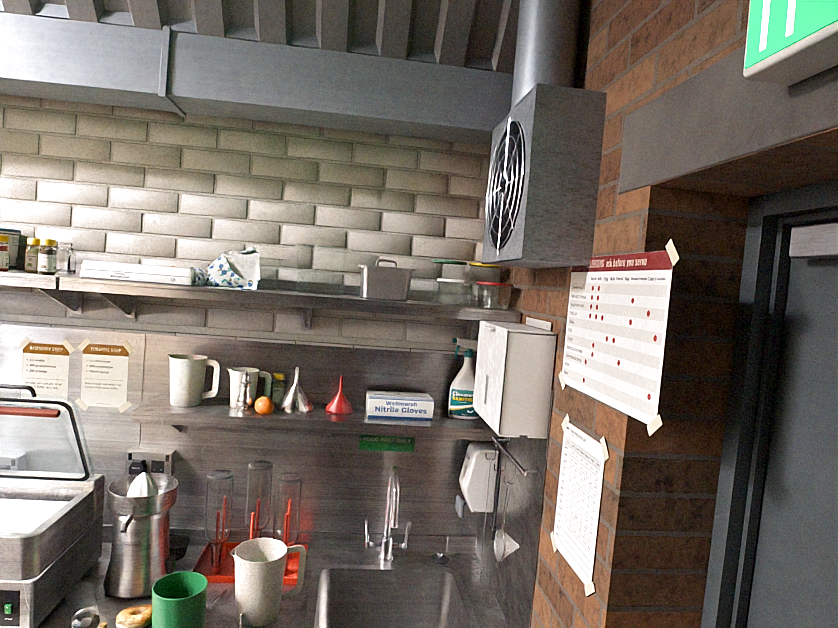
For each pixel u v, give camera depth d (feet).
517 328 4.648
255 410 5.683
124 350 5.982
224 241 6.069
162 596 4.689
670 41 3.136
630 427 3.326
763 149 2.338
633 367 3.273
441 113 5.300
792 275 3.181
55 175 5.816
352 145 6.157
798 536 2.993
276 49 5.091
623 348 3.409
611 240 3.703
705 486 3.407
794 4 1.912
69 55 4.889
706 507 3.417
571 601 3.885
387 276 5.560
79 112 5.818
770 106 2.300
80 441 5.145
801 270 3.118
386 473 6.400
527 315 5.349
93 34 4.902
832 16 1.747
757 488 3.261
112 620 4.740
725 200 3.310
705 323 3.342
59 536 4.779
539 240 3.934
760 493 3.265
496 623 5.175
